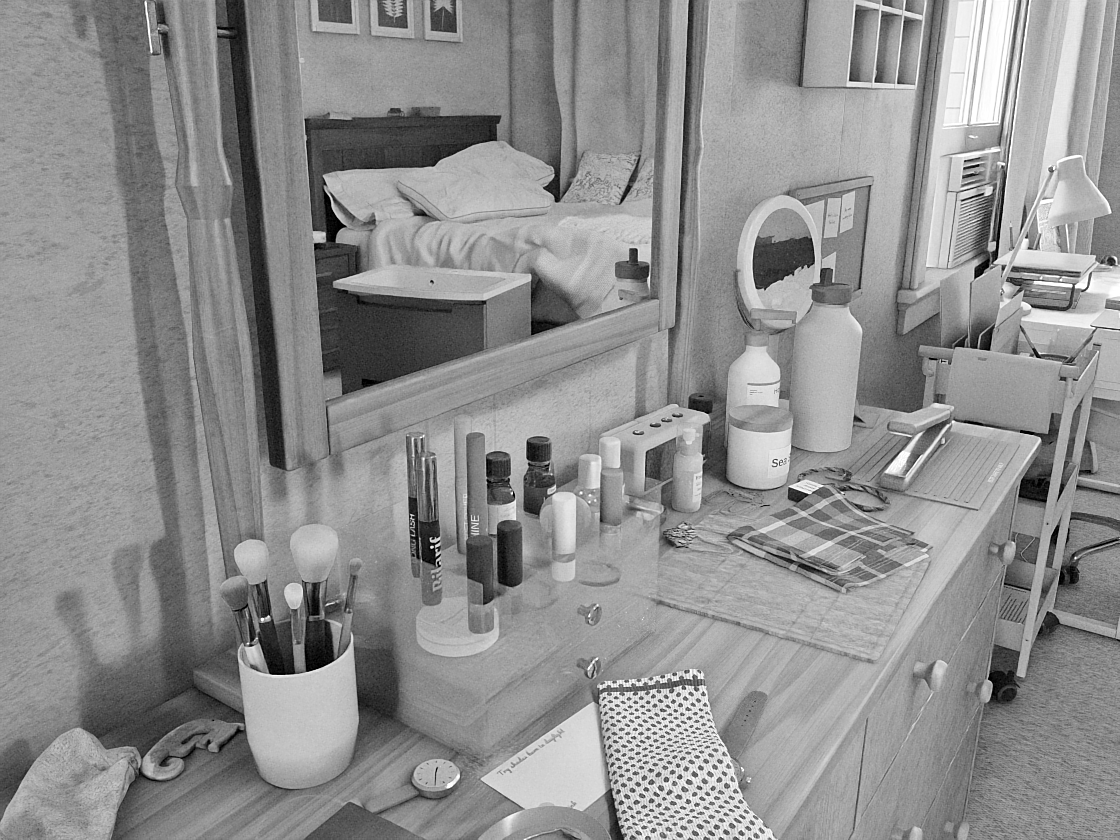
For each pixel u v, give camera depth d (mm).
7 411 664
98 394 716
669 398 1347
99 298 703
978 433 1427
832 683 812
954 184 2659
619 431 1204
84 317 696
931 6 2225
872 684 811
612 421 1356
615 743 721
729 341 1635
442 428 1052
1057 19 2880
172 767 698
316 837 537
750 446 1196
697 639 878
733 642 873
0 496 670
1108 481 3441
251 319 817
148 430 756
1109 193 4280
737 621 901
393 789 685
